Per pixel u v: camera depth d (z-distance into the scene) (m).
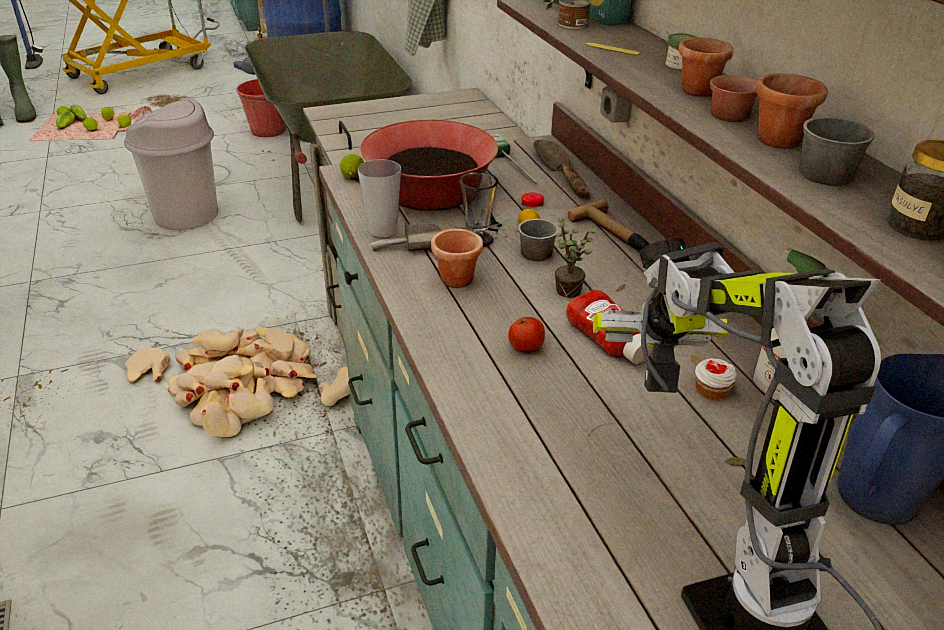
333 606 1.964
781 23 1.306
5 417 2.478
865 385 0.762
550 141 2.075
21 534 2.119
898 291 0.921
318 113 2.473
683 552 1.063
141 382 2.623
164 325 2.875
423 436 1.466
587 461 1.193
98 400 2.549
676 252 1.009
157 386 2.608
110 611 1.939
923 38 1.063
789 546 0.881
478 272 1.606
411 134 1.947
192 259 3.236
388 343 1.618
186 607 1.953
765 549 0.876
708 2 1.471
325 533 2.143
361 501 2.234
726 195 1.537
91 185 3.745
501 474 1.170
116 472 2.304
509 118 2.482
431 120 1.958
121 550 2.085
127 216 3.512
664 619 0.981
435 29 2.847
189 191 3.327
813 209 1.042
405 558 2.083
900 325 1.197
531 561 1.047
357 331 1.968
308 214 3.552
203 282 3.103
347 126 2.395
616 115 1.794
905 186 0.975
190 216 3.395
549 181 1.939
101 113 4.311
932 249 0.965
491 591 1.267
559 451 1.209
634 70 1.464
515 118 2.437
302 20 4.131
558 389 1.324
